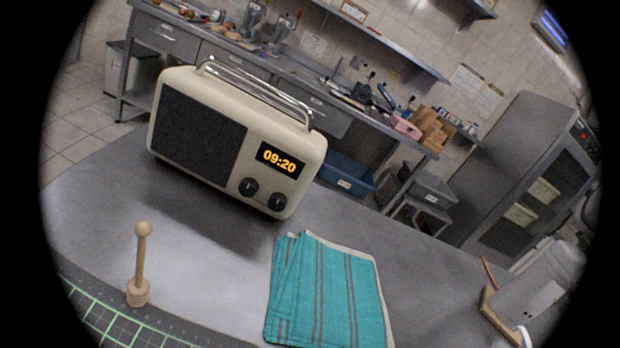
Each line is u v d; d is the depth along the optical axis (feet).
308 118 1.130
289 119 1.208
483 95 7.049
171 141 1.126
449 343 1.192
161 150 1.155
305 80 5.101
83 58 6.712
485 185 6.820
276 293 0.975
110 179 1.011
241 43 5.085
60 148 4.099
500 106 7.185
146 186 1.090
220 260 0.992
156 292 0.766
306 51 6.686
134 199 1.002
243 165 1.141
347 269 1.245
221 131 1.072
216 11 5.281
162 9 4.376
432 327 1.237
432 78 6.905
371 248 1.557
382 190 8.800
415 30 6.316
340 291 1.109
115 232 0.846
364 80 7.012
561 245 1.320
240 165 1.143
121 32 6.404
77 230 0.763
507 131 6.800
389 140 7.874
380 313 1.073
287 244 1.207
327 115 5.288
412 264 1.630
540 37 6.100
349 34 6.442
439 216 6.758
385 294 1.285
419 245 1.881
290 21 5.710
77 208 0.823
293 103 1.108
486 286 1.794
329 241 1.418
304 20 6.305
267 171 1.140
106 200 0.924
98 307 0.621
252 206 1.260
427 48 6.521
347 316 1.015
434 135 5.528
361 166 7.635
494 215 6.197
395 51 6.104
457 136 7.726
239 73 1.079
